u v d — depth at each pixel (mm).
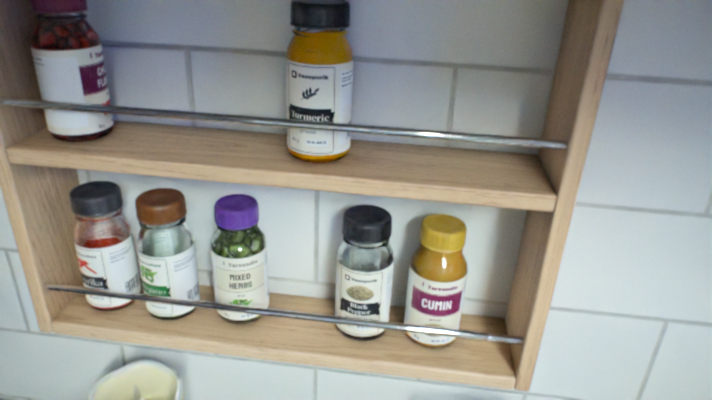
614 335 474
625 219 426
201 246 489
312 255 478
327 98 355
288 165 373
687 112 385
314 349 434
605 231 432
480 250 454
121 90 433
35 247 425
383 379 529
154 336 442
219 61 412
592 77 311
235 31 401
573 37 343
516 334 428
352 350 435
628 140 399
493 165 387
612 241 435
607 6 294
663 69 375
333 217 458
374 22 386
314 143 368
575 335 479
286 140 416
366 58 397
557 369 498
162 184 466
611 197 420
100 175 470
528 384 414
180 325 454
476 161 393
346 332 442
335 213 457
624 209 422
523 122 403
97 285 451
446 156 399
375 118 416
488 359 431
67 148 386
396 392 535
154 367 498
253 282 441
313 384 544
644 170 407
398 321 469
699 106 382
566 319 473
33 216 419
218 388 564
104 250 438
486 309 479
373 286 419
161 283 438
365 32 390
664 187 411
